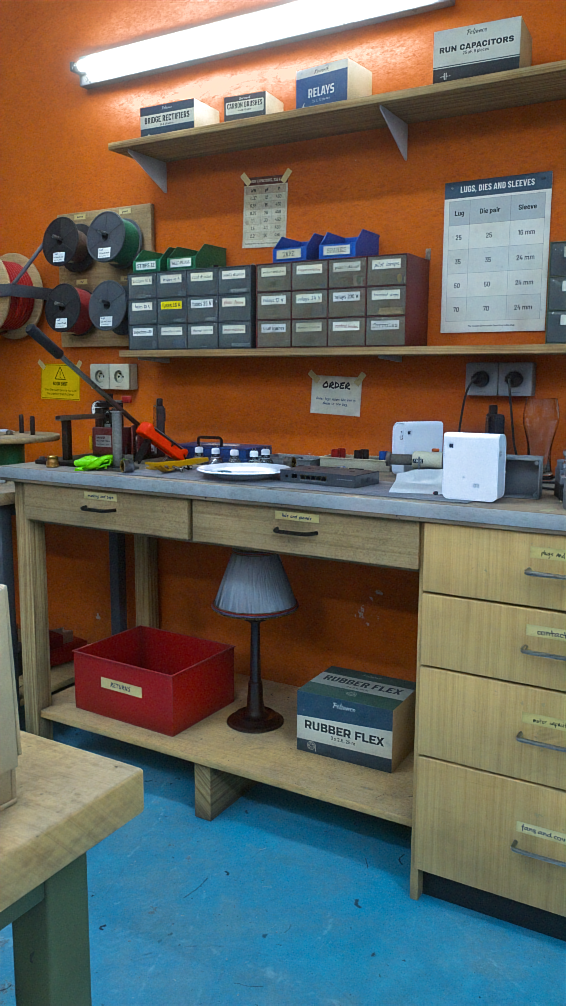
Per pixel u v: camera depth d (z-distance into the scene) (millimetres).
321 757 2024
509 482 1697
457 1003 1466
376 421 2275
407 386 2216
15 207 2864
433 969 1550
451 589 1603
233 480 1893
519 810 1590
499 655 1570
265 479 1914
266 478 1926
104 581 2877
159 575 2746
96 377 2724
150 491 1943
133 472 2039
